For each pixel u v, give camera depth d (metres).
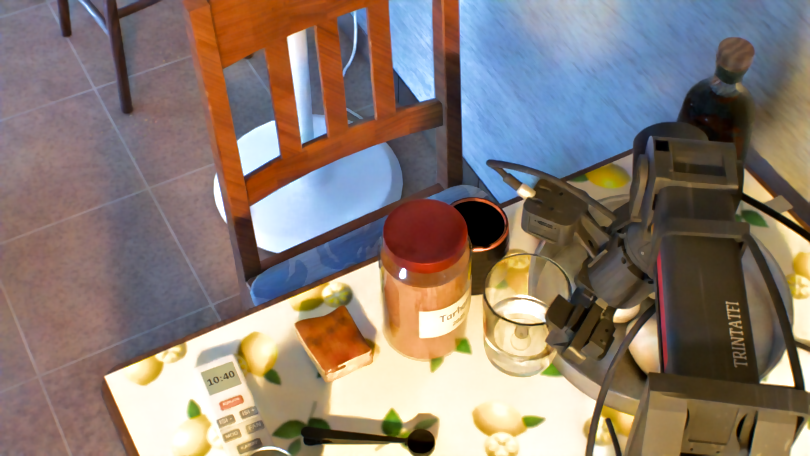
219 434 1.165
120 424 1.191
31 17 2.739
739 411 0.692
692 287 0.755
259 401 1.210
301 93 2.191
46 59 2.647
